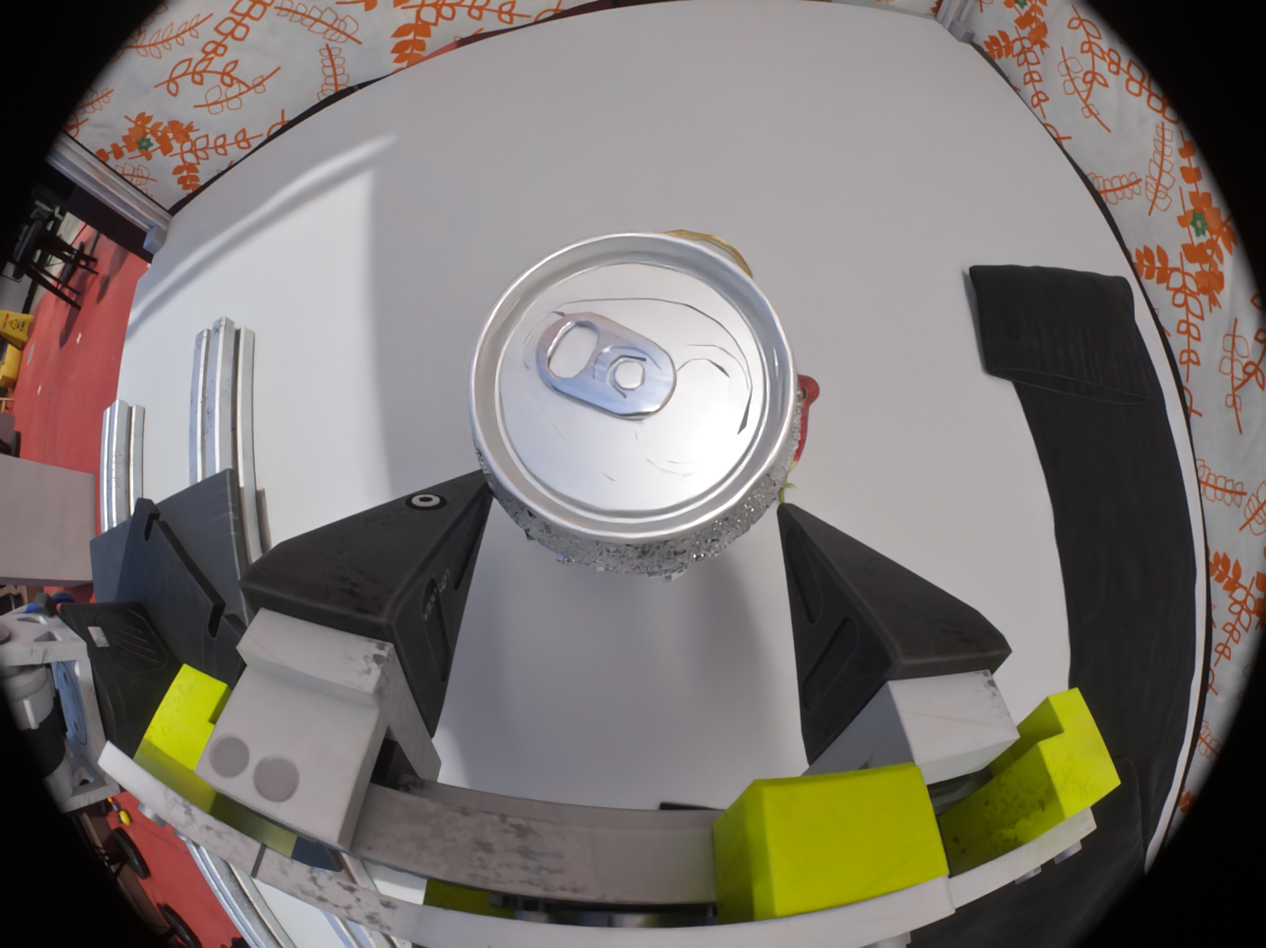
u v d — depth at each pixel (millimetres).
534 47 244
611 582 191
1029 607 173
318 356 217
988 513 182
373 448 207
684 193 214
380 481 204
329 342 218
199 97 176
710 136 220
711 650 184
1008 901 136
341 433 210
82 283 1620
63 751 62
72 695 88
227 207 250
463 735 186
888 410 192
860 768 57
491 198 222
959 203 205
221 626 154
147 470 222
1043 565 175
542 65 239
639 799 176
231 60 167
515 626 191
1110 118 141
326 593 54
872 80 223
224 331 195
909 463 188
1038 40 157
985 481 184
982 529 181
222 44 147
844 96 221
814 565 89
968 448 187
